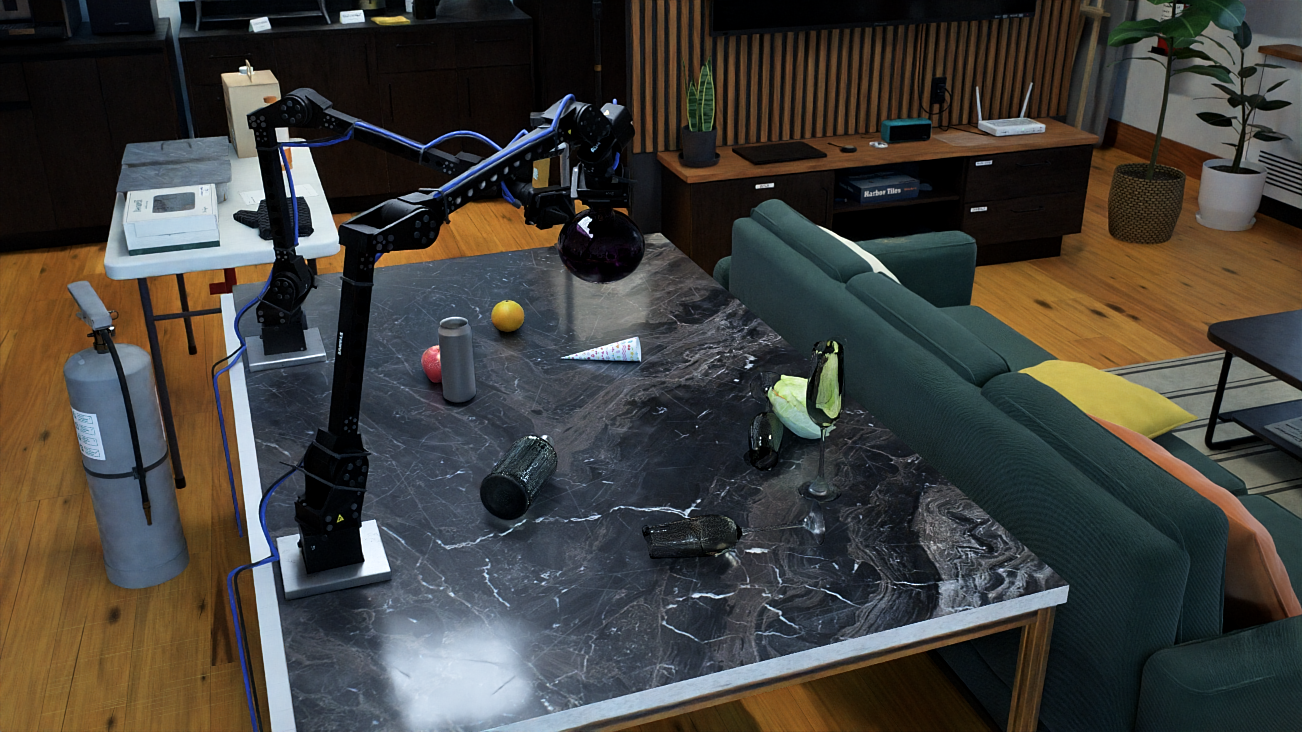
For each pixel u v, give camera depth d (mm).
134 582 3117
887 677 2797
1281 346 3496
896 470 2230
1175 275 5161
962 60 5187
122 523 3048
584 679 1702
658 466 2247
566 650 1760
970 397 2346
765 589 1895
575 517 2088
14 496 3545
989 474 2261
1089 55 6844
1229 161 5810
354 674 1713
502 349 2732
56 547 3300
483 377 2599
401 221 1834
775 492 2161
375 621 1824
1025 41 5247
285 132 3939
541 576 1929
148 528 3076
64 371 2924
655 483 2191
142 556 3096
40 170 5337
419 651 1759
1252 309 4812
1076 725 2102
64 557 3256
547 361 2672
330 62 5624
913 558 1971
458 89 5858
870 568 1946
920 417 2483
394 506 2123
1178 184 5412
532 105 6003
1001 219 5123
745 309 2942
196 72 5461
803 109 5065
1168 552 1875
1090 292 4986
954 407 2357
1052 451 2143
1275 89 5719
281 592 1892
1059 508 2065
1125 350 4458
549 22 5804
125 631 2963
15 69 5153
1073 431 2140
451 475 2220
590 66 5951
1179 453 2861
